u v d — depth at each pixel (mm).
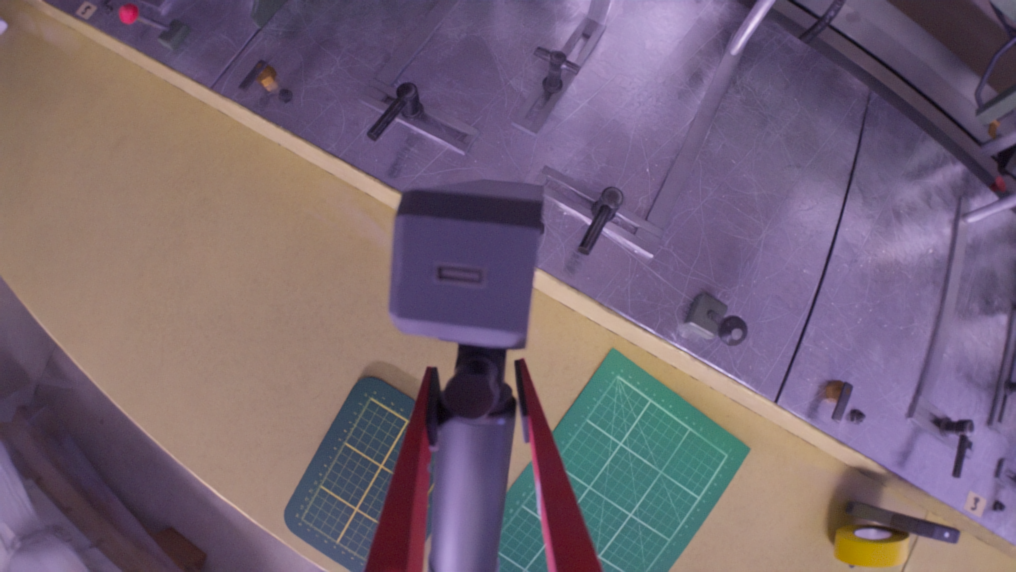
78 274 461
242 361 450
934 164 461
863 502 436
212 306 460
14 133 498
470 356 146
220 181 489
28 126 501
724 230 431
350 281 471
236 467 428
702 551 425
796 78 473
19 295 451
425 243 87
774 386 402
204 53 457
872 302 422
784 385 404
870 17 707
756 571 421
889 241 437
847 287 424
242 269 470
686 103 458
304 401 445
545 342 465
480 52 461
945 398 403
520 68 459
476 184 136
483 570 164
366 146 437
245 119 476
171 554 978
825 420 397
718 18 485
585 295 414
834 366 408
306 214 484
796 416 397
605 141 445
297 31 464
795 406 399
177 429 432
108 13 470
